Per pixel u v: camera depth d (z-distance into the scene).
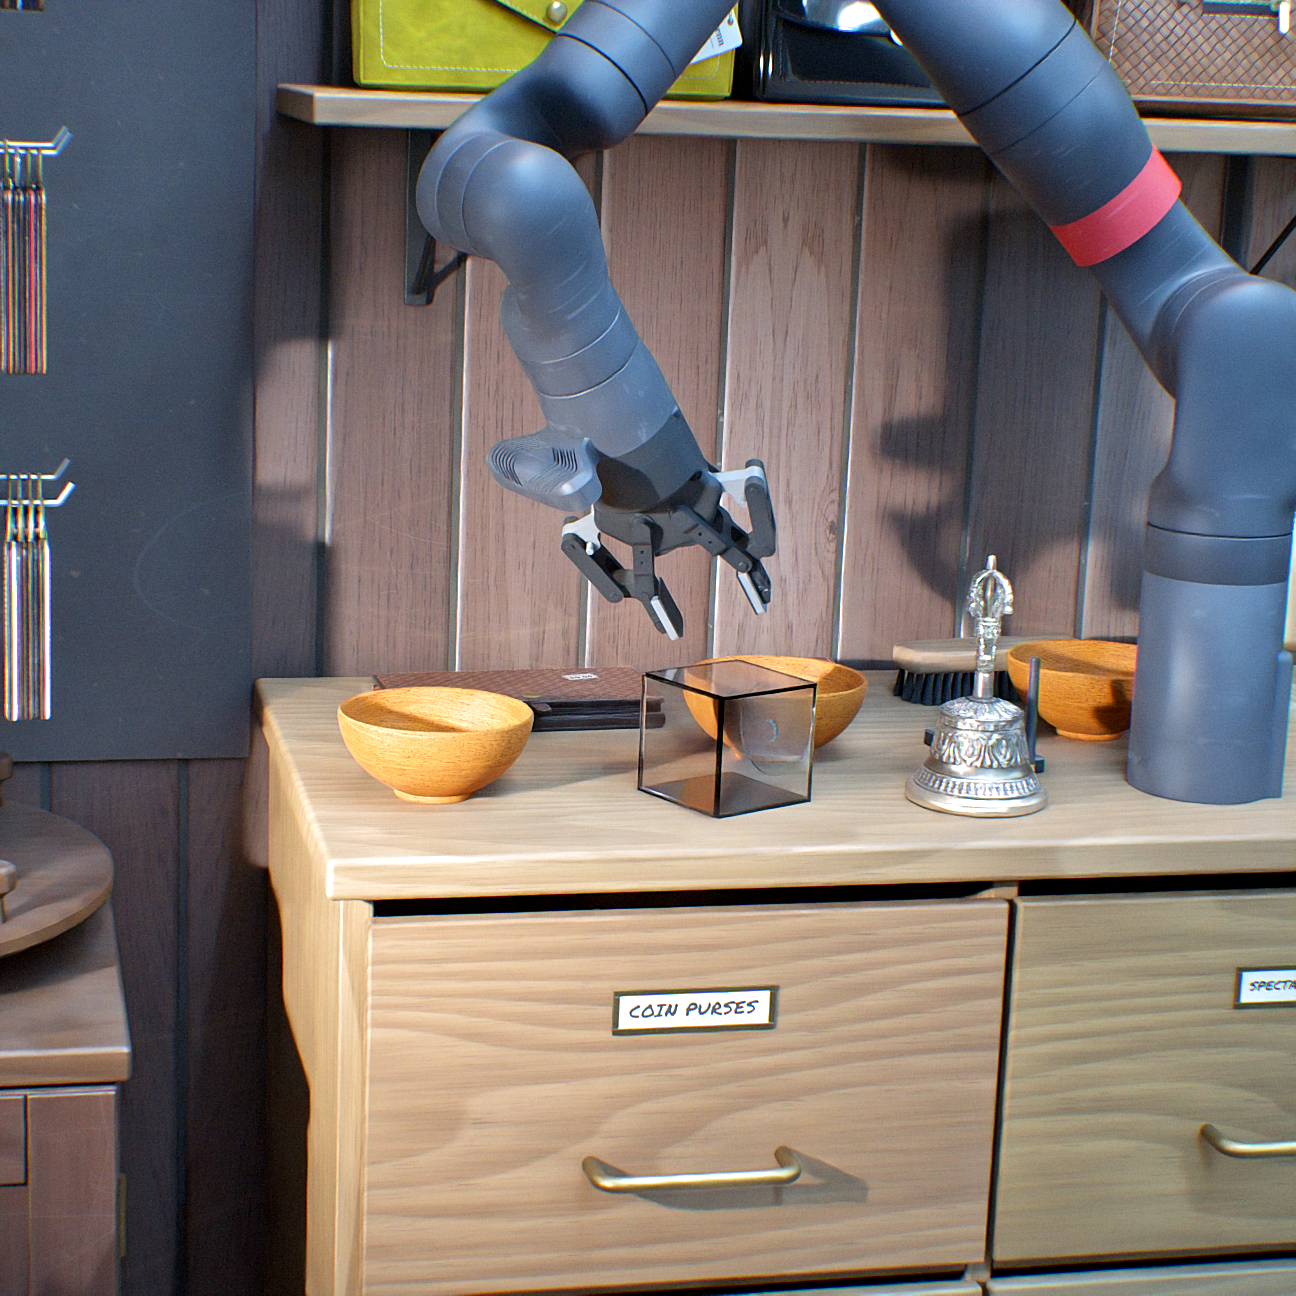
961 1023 1.692
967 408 2.080
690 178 1.994
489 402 1.998
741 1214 1.687
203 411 1.950
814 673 1.877
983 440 2.088
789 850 1.629
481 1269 1.657
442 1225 1.645
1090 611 2.139
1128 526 2.130
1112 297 1.760
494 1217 1.652
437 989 1.612
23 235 1.613
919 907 1.669
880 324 2.050
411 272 1.957
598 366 1.612
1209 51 1.893
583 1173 1.658
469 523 2.015
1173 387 1.743
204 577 1.976
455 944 1.608
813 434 2.057
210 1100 2.069
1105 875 1.679
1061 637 2.057
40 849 1.805
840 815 1.700
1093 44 1.681
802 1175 1.691
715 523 1.735
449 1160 1.637
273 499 1.979
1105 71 1.675
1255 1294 1.781
